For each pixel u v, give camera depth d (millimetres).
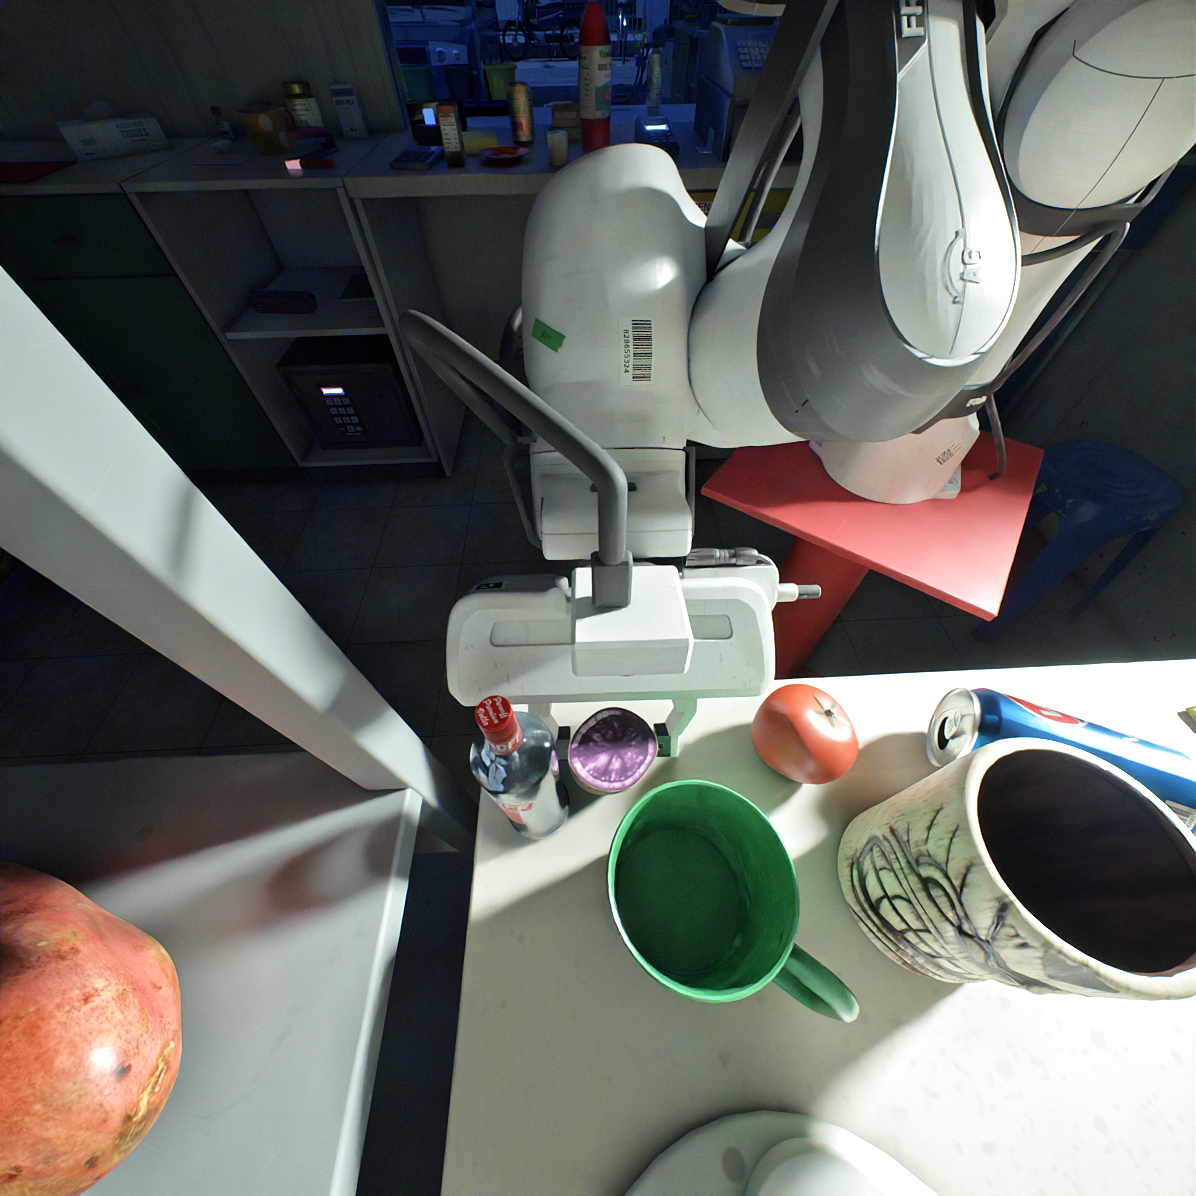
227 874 254
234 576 146
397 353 1449
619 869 271
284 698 179
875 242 152
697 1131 219
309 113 1319
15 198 1120
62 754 1204
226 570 142
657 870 283
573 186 202
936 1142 220
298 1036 215
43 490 98
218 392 1519
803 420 199
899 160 152
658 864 285
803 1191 188
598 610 143
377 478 1836
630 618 141
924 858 207
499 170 1144
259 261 1560
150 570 119
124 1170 191
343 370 1550
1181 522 1250
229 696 175
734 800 231
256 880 252
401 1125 458
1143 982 155
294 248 1645
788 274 169
